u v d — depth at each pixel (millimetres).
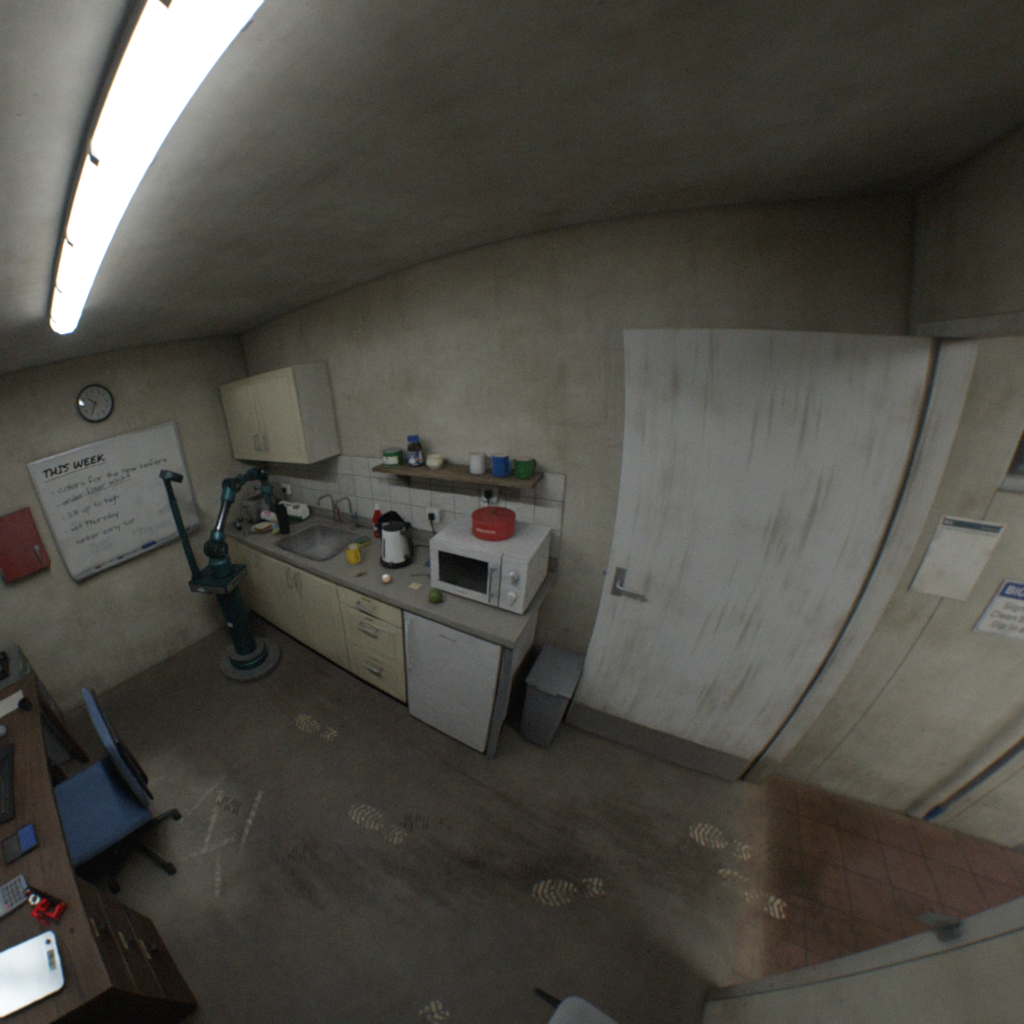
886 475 402
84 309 1246
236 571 2411
